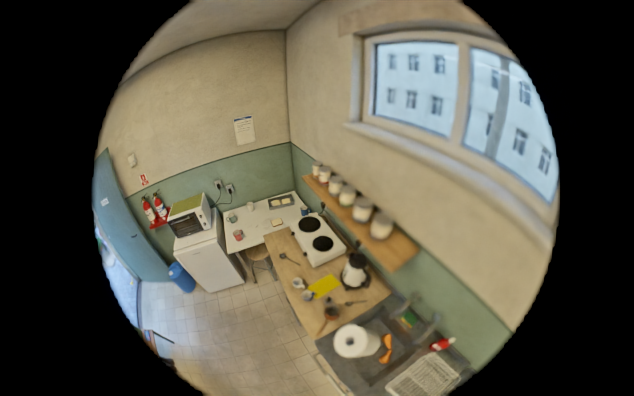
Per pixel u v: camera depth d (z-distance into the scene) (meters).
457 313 0.504
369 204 0.822
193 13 0.310
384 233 0.724
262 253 1.740
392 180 0.762
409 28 0.412
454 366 0.373
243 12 0.602
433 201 0.586
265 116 1.619
